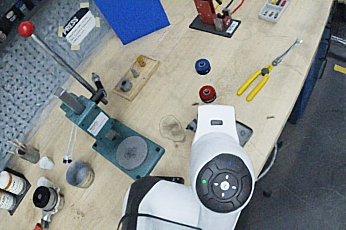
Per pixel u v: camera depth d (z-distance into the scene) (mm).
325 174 1287
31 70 826
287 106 652
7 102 794
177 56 883
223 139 344
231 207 280
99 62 1022
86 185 732
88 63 1047
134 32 977
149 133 767
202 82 791
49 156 867
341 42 1495
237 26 847
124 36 982
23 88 827
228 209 280
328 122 1421
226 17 829
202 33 899
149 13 918
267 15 834
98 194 723
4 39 631
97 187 736
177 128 741
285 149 1453
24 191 821
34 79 849
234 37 838
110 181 731
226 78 767
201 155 311
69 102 478
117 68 963
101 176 750
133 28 960
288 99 661
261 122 659
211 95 724
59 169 822
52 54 482
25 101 852
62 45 887
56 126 929
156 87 846
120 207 679
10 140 853
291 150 1436
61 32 859
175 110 775
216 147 310
